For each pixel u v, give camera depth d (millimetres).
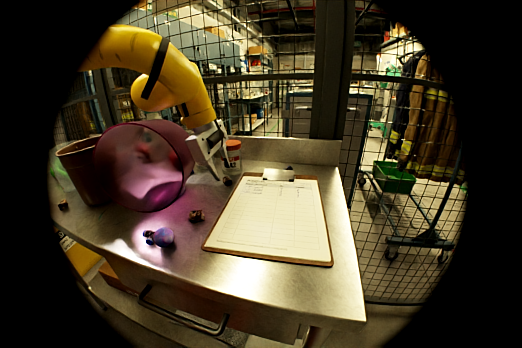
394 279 1115
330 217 388
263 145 652
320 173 575
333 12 434
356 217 1716
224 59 2710
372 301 905
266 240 331
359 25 6873
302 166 627
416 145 1008
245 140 662
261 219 383
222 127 491
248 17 4885
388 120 3955
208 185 531
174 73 266
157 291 357
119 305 792
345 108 549
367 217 1705
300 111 1341
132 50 215
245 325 312
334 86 522
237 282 265
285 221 375
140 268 298
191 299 322
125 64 218
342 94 534
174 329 720
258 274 276
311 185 501
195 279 270
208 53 2280
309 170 597
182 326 734
